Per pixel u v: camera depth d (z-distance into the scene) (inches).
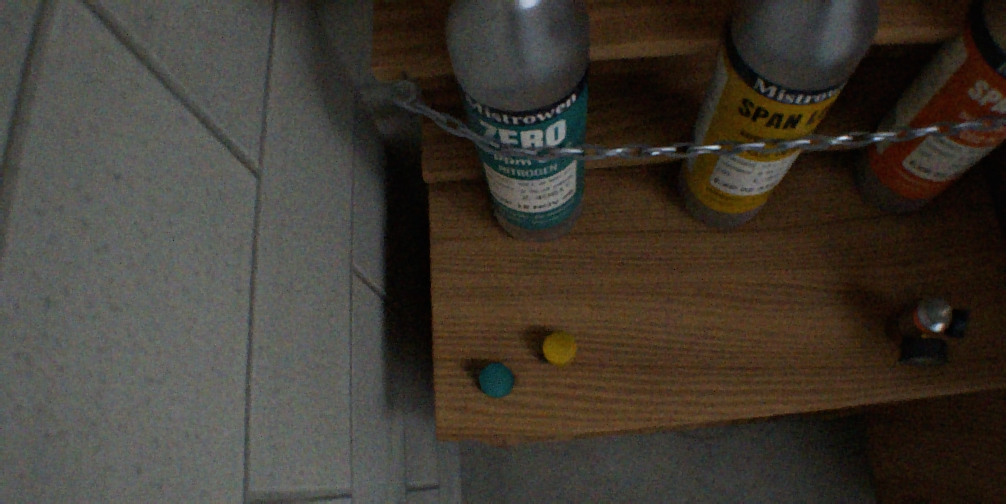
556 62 15.48
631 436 45.27
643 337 25.22
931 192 23.58
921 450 36.62
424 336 37.29
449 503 40.13
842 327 24.77
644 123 25.18
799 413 41.59
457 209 27.31
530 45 14.93
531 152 18.46
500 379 24.30
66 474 9.06
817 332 24.79
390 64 18.40
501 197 22.83
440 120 18.54
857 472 43.34
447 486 40.02
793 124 18.13
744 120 18.72
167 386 12.04
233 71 15.87
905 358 22.37
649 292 25.73
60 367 9.21
